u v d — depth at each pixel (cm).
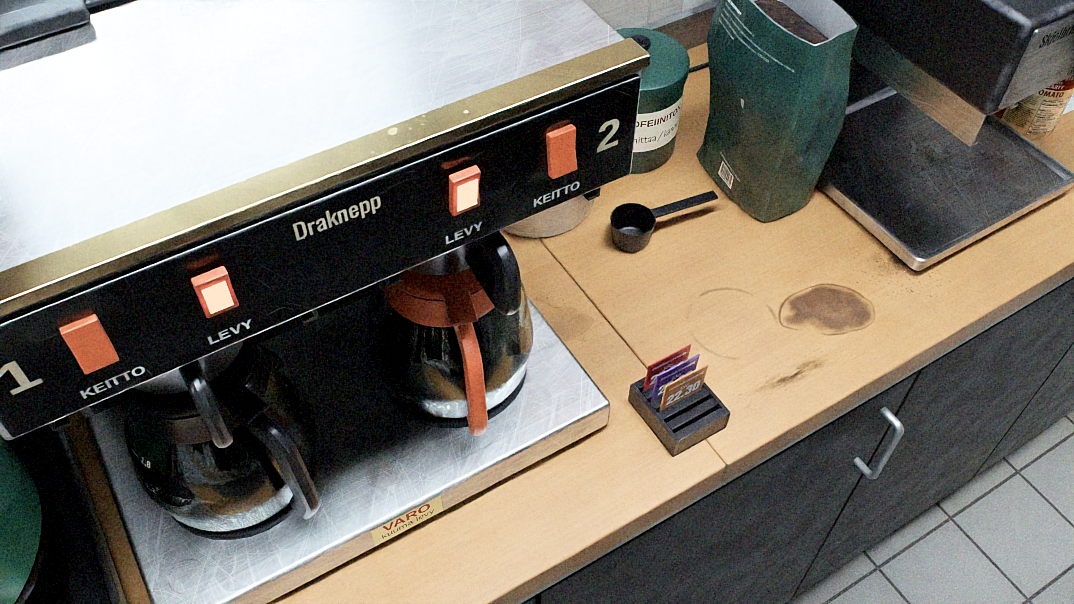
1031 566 178.7
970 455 162.4
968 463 166.5
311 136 55.8
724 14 103.8
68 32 62.5
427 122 56.4
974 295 107.1
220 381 71.6
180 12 64.0
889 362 101.0
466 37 62.2
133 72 59.7
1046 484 190.0
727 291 107.2
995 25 85.2
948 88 93.1
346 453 87.8
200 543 81.9
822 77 97.6
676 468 92.6
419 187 57.7
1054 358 145.8
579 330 103.5
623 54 60.8
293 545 81.9
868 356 101.5
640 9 128.2
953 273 109.2
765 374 99.9
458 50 61.3
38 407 53.3
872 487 138.2
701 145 123.2
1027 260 110.6
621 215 111.9
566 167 62.6
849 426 110.0
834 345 102.4
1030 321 122.2
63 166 54.1
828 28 101.2
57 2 62.0
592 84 59.8
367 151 54.7
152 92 58.4
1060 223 114.6
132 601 83.6
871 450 123.1
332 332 96.8
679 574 114.4
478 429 81.2
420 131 55.8
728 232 113.2
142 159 54.5
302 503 75.6
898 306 106.0
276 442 69.8
